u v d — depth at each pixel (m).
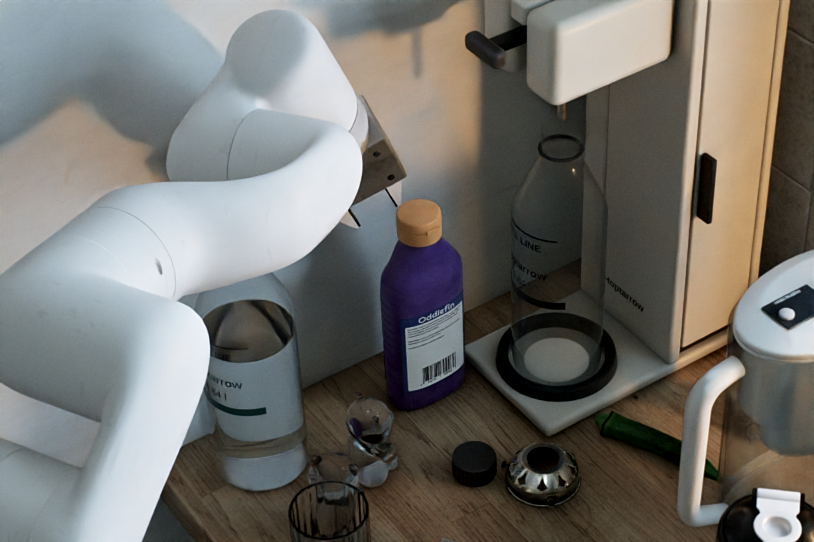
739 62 1.491
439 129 1.615
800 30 1.574
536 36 1.398
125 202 1.145
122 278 1.095
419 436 1.641
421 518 1.563
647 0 1.415
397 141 1.592
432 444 1.632
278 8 1.435
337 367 1.709
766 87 1.530
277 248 1.199
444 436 1.640
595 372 1.672
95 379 1.033
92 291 1.054
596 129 1.621
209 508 1.581
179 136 1.278
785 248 1.718
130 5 1.352
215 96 1.285
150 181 1.455
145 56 1.385
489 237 1.734
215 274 1.186
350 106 1.355
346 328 1.686
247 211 1.176
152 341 1.032
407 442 1.635
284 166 1.201
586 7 1.396
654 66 1.504
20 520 1.009
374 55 1.521
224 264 1.183
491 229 1.730
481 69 1.604
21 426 1.517
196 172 1.273
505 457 1.616
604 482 1.588
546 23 1.385
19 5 1.297
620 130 1.588
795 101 1.618
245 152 1.255
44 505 1.010
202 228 1.164
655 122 1.535
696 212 1.569
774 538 1.320
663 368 1.675
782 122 1.646
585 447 1.622
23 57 1.323
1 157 1.359
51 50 1.333
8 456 1.040
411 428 1.649
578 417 1.634
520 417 1.655
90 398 1.040
